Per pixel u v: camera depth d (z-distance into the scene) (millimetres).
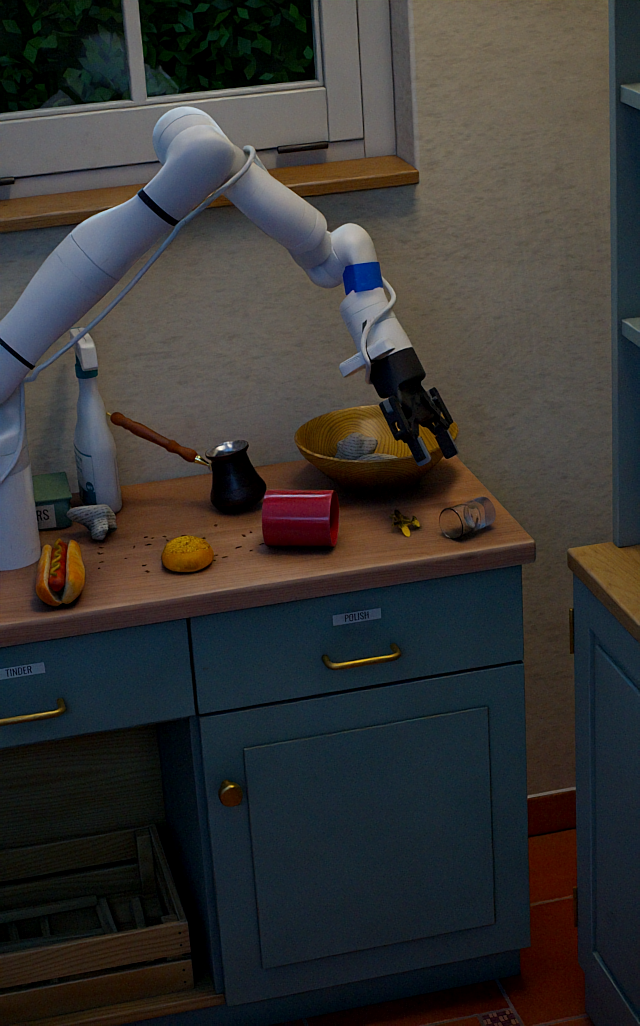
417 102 3004
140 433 2956
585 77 3054
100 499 2959
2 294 2955
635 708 2602
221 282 3030
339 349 3115
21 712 2710
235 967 2941
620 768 2695
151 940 2941
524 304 3164
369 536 2840
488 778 2924
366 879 2935
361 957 2989
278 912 2919
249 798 2838
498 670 2868
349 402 3151
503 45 3004
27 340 2675
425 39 2972
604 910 2853
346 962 2986
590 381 3240
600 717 2746
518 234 3119
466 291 3132
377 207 3048
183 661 2741
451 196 3070
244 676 2772
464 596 2811
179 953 2961
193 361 3064
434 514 2902
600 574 2669
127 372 3045
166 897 3126
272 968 2957
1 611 2678
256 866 2881
